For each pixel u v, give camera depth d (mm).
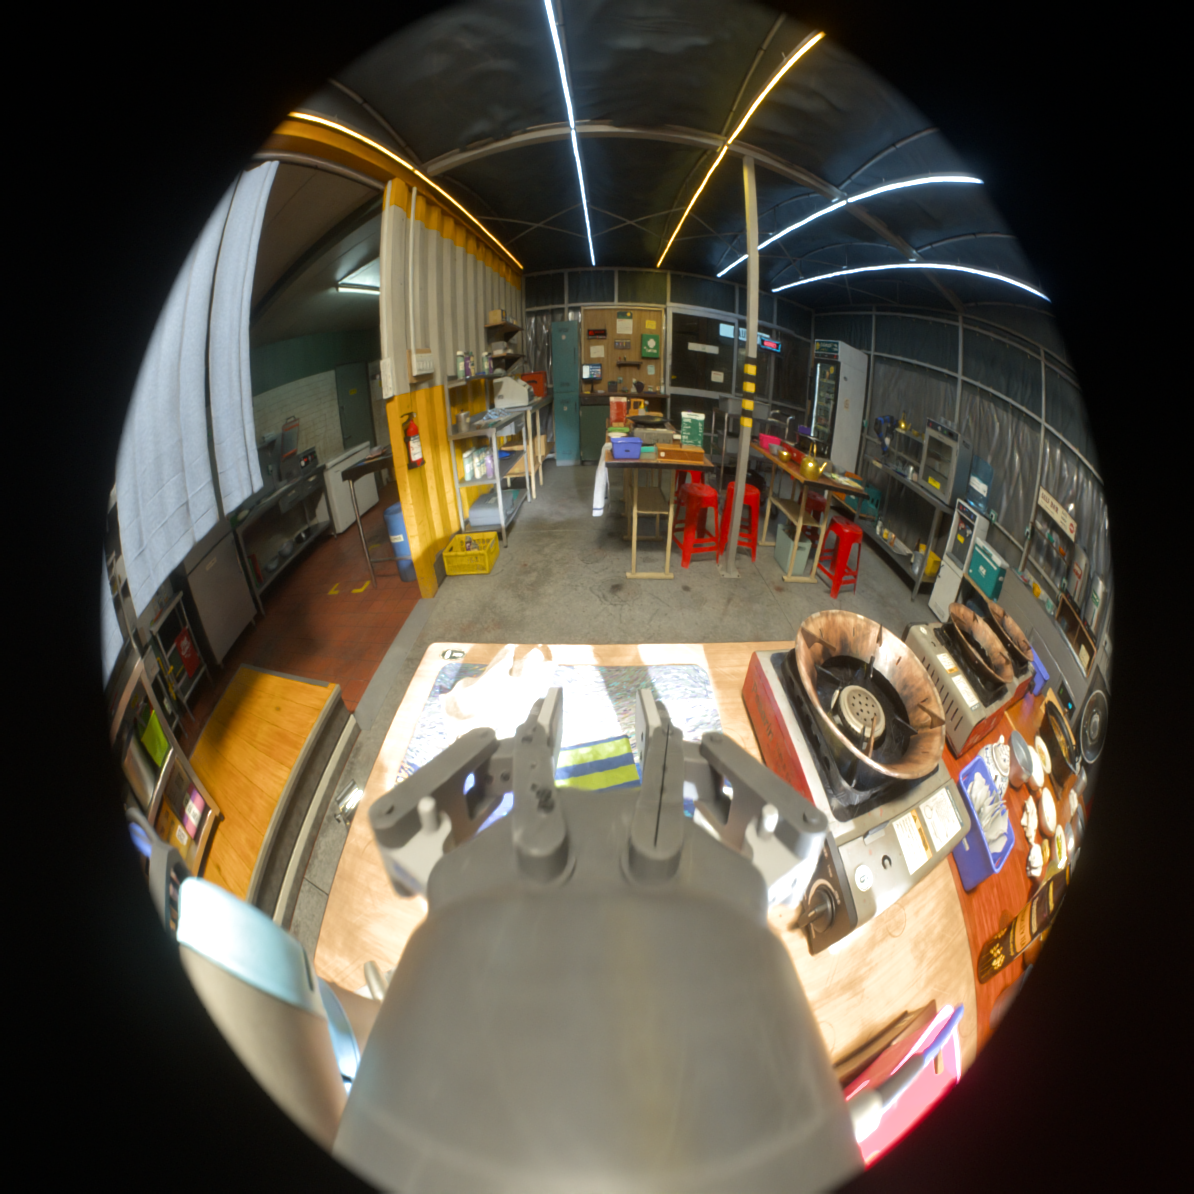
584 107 776
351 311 2552
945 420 1736
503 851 67
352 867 286
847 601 2171
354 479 1960
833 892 220
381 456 2060
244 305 310
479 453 2538
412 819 72
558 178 1708
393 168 712
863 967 189
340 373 3324
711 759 109
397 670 1666
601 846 72
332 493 3094
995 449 1107
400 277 1248
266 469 2207
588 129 938
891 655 386
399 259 1173
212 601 1234
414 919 264
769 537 2964
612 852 70
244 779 692
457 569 2408
